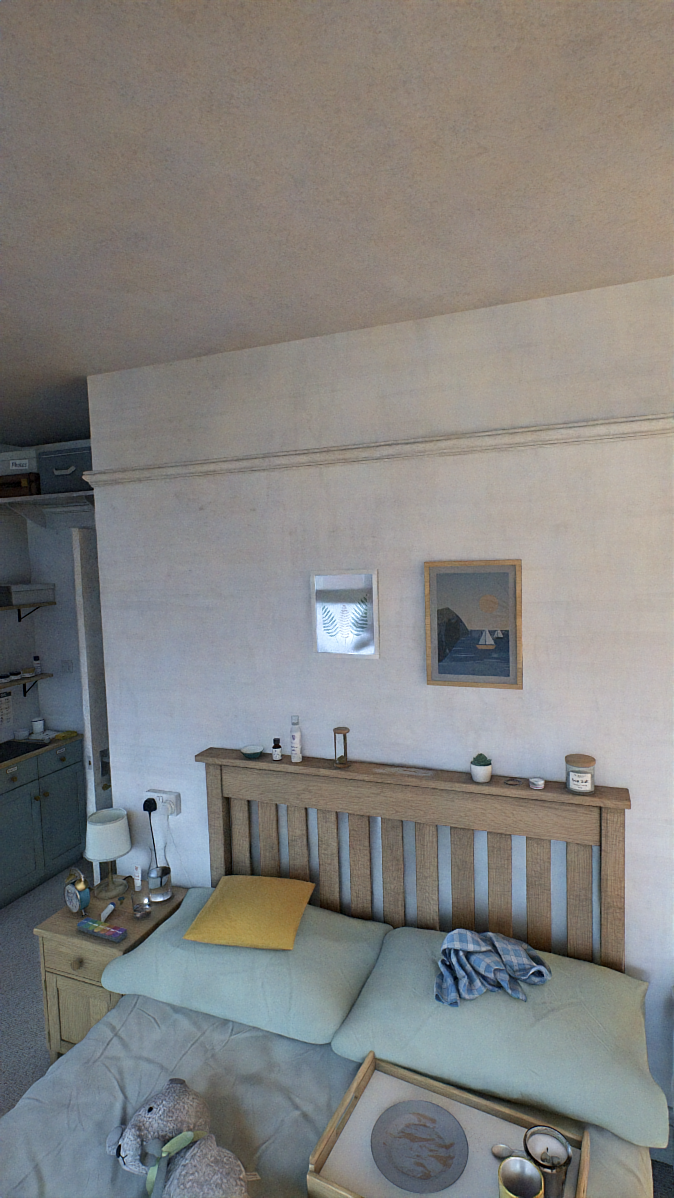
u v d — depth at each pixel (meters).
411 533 1.984
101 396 2.387
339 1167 1.259
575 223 1.385
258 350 2.129
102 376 2.378
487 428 1.873
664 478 1.711
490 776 1.868
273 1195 1.237
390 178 1.198
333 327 1.970
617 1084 1.346
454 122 1.048
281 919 1.799
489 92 0.982
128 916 2.214
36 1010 2.547
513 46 0.893
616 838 1.756
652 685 1.763
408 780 1.922
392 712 2.056
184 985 1.736
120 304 1.745
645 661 1.765
